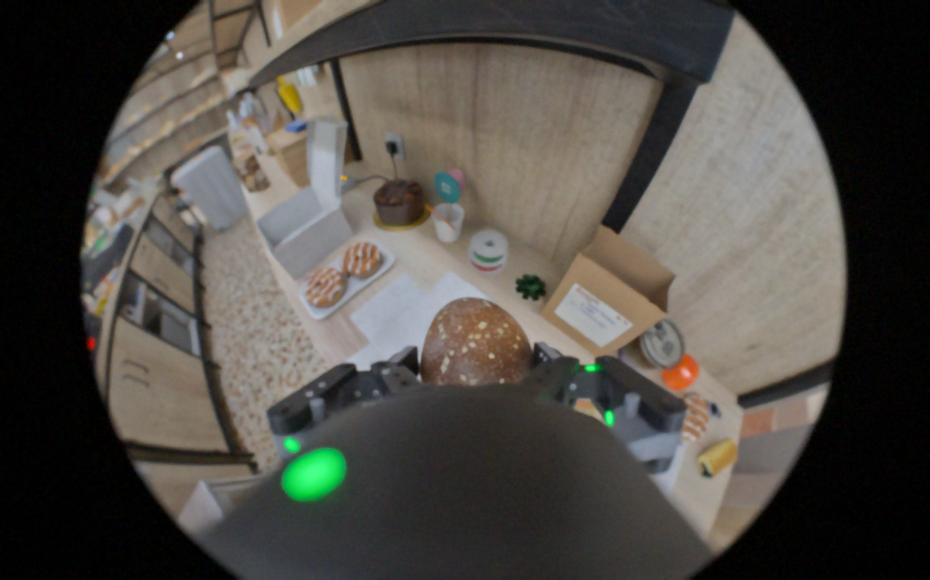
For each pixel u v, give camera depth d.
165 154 1.865
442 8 0.061
